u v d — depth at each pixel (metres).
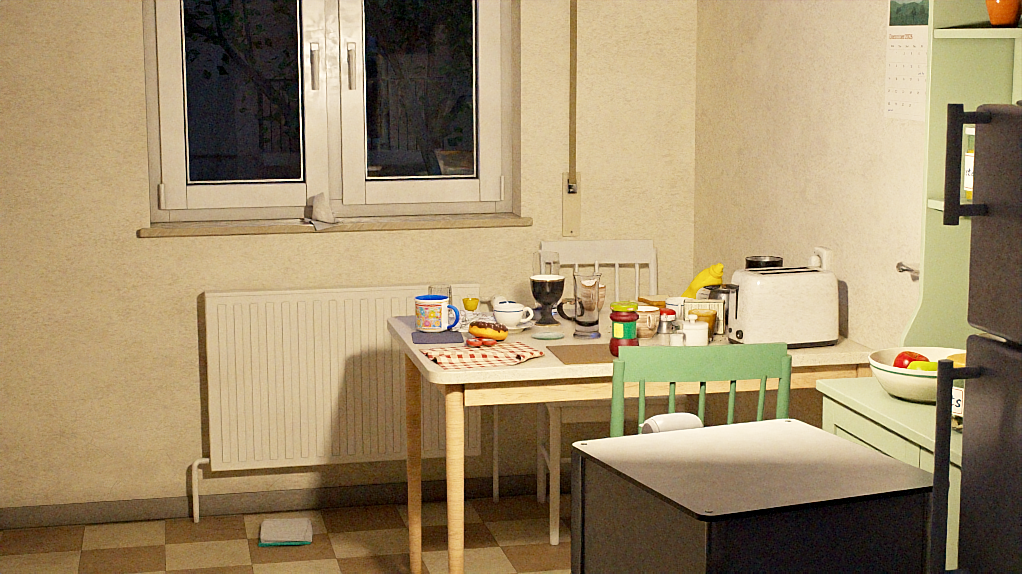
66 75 4.915
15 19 4.859
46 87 4.908
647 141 5.341
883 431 3.061
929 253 3.321
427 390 5.206
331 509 5.270
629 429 5.481
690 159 5.382
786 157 4.594
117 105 4.960
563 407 4.846
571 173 5.283
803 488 2.380
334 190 5.273
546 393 3.913
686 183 5.392
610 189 5.339
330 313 5.100
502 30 5.312
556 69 5.238
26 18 4.865
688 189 5.397
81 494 5.117
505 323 4.313
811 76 4.396
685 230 5.416
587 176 5.315
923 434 2.879
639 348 3.441
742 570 2.298
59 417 5.066
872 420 3.107
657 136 5.346
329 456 5.174
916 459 2.929
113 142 4.975
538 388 3.907
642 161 5.348
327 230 5.112
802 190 4.488
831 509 2.343
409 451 4.565
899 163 3.891
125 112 4.969
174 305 5.090
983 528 2.278
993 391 2.237
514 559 4.760
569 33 5.230
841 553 2.362
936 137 3.285
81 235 4.996
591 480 2.623
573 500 2.760
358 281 5.204
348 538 4.966
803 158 4.472
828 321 4.087
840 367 4.070
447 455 3.906
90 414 5.085
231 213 5.213
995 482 2.240
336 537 4.976
